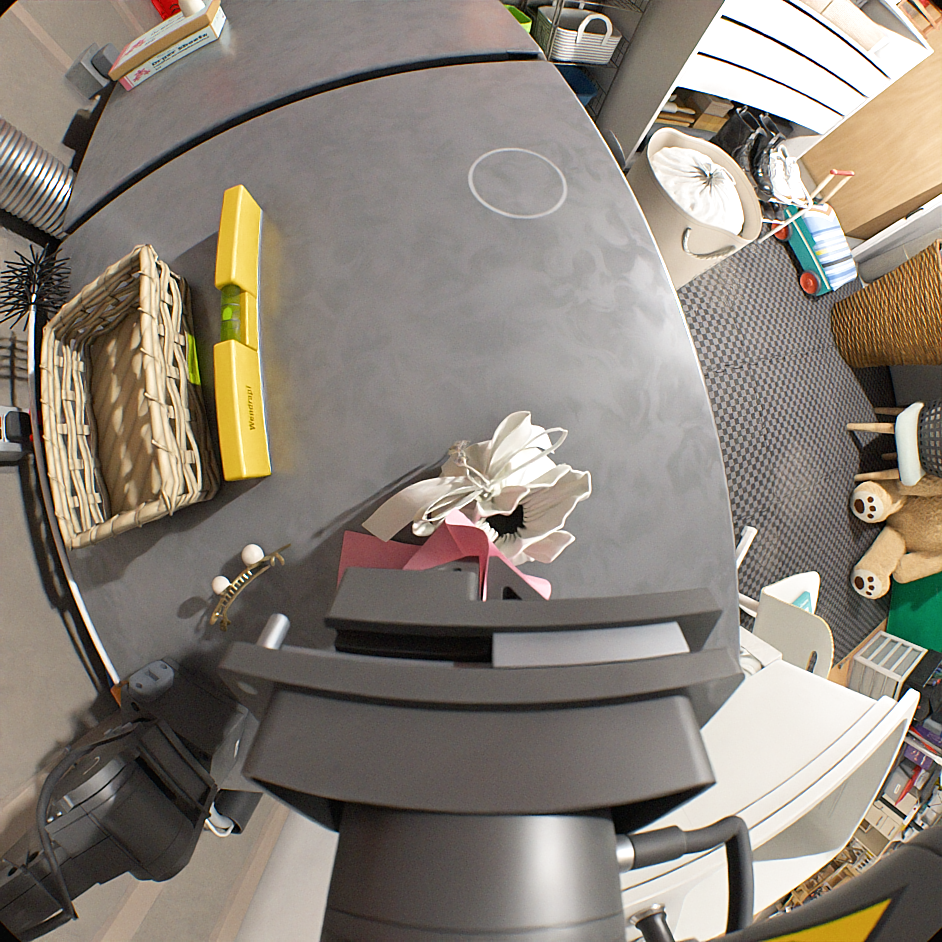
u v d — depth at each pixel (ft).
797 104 2.051
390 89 0.787
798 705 1.323
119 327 0.750
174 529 0.799
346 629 0.237
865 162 2.794
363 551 0.824
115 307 0.673
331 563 0.825
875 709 0.902
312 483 0.817
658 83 2.449
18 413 0.705
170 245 0.769
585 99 3.404
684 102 3.622
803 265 3.941
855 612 4.438
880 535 4.249
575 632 0.229
